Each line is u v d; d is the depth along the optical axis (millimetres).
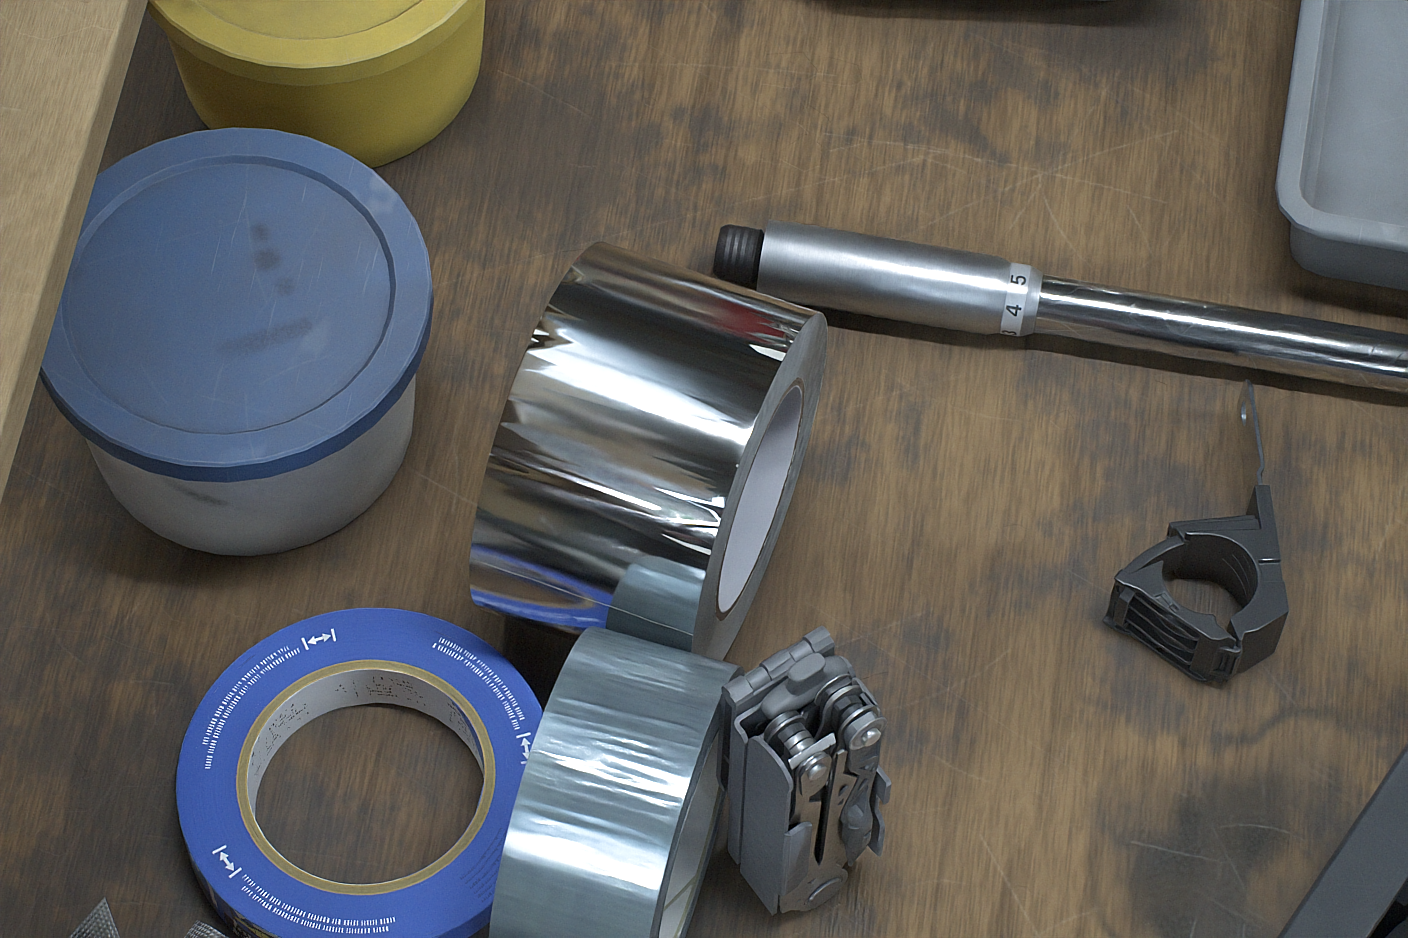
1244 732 1129
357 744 1124
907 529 1167
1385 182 1239
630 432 1044
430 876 1074
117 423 1094
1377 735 1128
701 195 1238
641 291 1071
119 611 1149
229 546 1152
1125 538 1166
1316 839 1109
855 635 1146
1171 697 1135
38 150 855
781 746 1000
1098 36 1276
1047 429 1188
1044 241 1229
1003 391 1196
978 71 1267
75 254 1129
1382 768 1122
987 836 1109
